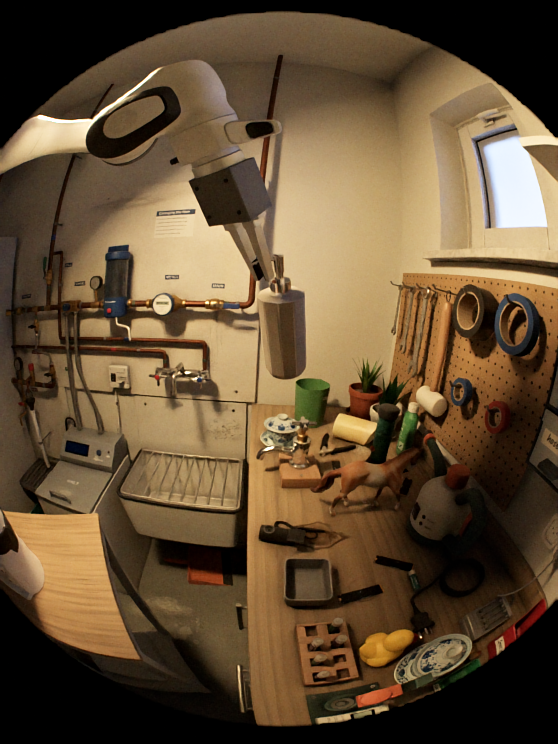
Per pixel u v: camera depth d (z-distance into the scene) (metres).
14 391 0.993
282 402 1.173
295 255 1.021
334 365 1.145
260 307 0.460
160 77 0.156
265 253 0.398
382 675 0.178
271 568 0.434
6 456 0.853
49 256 0.840
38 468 1.083
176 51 0.453
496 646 0.098
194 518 0.907
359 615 0.325
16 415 0.999
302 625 0.296
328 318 1.093
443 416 0.720
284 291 0.445
